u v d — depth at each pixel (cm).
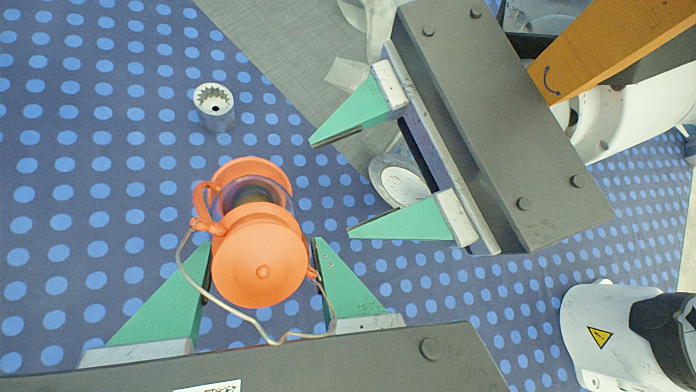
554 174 13.4
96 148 34.7
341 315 11.9
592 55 11.9
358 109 16.7
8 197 31.0
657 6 9.6
